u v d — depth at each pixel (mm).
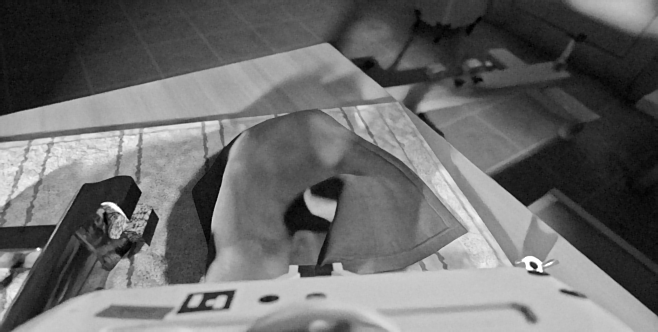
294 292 141
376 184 278
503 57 1802
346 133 342
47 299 179
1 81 1545
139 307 133
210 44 1921
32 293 176
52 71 1627
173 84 383
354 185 250
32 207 259
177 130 329
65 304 132
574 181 1451
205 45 1909
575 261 276
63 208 261
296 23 2188
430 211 289
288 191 289
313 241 243
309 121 330
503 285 139
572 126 1556
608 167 1531
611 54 1955
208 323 121
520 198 1358
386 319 101
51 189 271
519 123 1690
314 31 2138
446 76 1923
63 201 265
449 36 2264
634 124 1776
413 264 256
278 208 277
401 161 326
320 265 200
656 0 1735
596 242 843
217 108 362
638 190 1440
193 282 232
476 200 310
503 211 304
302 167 306
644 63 1844
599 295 258
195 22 2075
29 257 210
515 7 2297
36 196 266
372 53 2020
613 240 848
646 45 1813
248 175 260
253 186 263
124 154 302
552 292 130
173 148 312
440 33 2113
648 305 743
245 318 122
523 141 1599
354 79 423
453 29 2341
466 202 301
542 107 1803
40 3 2057
